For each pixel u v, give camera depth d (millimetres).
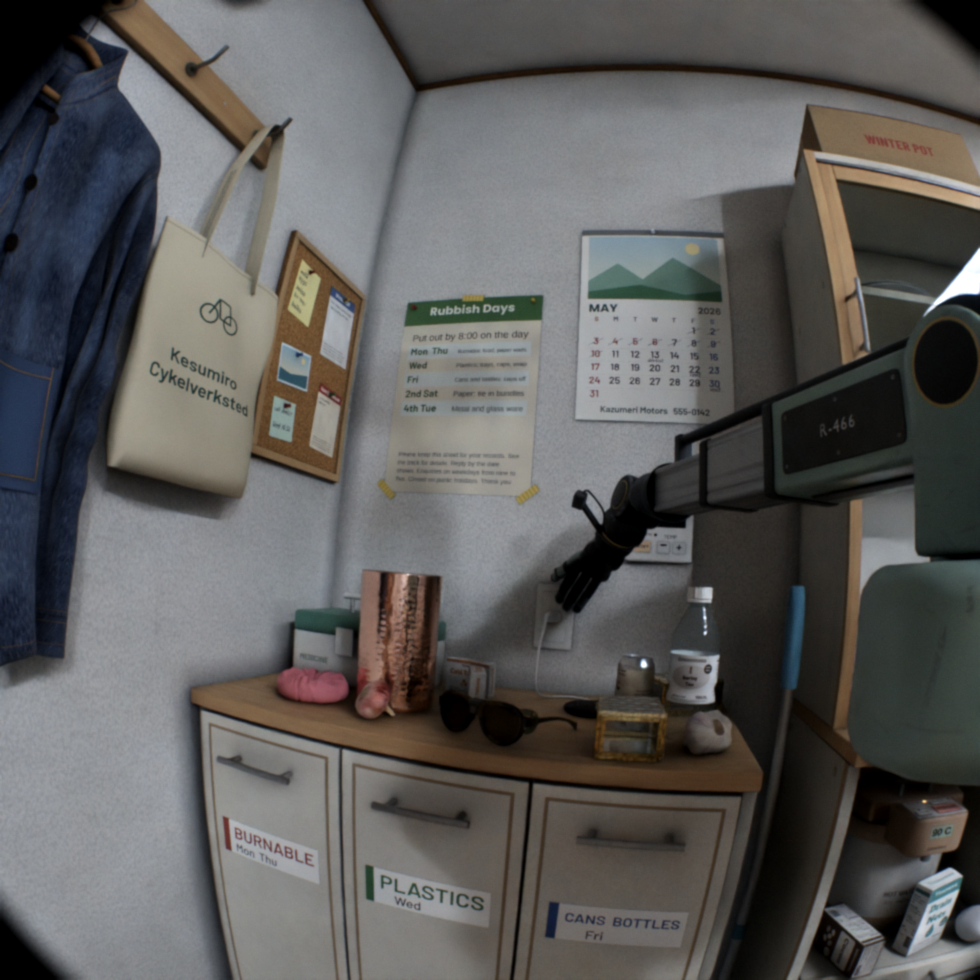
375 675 796
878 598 211
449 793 650
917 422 314
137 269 540
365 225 1210
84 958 428
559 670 1076
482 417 1168
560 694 1043
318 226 1028
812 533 904
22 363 415
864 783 768
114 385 610
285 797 696
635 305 1126
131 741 633
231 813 713
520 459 1141
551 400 1143
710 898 563
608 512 934
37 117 350
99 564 603
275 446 967
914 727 175
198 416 693
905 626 190
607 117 1204
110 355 518
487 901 620
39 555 474
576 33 1111
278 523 1004
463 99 1305
